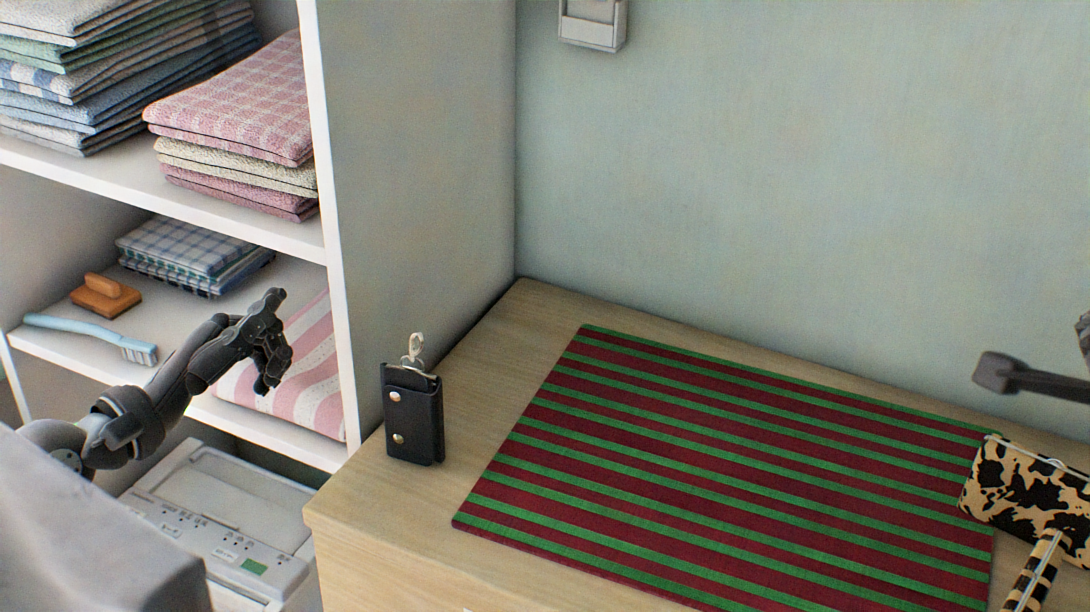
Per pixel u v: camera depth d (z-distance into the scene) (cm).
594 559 97.2
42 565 34.7
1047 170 100.0
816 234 114.2
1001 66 97.1
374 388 110.9
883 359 118.4
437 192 111.6
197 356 91.0
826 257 115.1
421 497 103.4
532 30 117.1
